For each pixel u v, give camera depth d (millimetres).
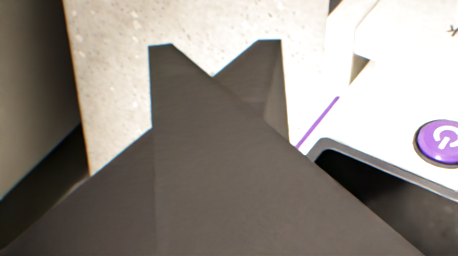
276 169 51
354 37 271
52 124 474
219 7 367
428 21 272
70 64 467
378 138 258
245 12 363
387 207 243
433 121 262
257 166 52
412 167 253
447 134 258
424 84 272
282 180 50
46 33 442
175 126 56
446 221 241
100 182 51
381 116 263
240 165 52
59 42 453
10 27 419
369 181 247
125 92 424
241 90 60
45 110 464
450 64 262
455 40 268
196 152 54
